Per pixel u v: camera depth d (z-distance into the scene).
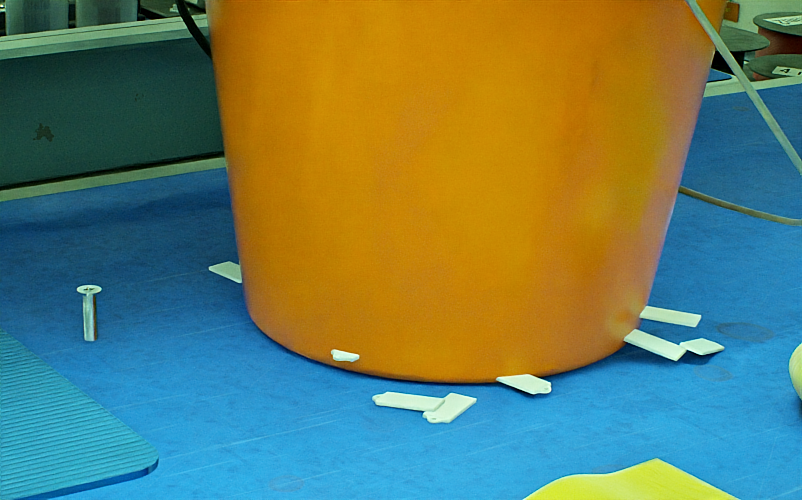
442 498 0.720
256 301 0.858
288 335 0.842
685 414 0.802
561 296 0.806
